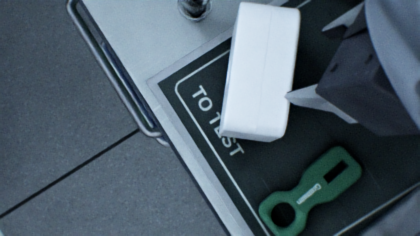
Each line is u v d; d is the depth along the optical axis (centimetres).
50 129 162.5
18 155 162.5
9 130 163.0
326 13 70.5
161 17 71.5
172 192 159.8
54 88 163.1
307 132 69.8
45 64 163.7
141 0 71.8
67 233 160.5
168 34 71.3
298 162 69.6
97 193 160.8
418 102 27.7
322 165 68.0
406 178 68.9
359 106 40.9
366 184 69.0
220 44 70.9
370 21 30.0
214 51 70.9
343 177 67.8
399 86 28.9
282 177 69.6
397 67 28.5
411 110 28.6
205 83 70.7
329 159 68.0
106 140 161.5
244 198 69.6
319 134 69.7
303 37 70.5
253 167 69.8
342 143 69.5
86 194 160.9
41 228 160.9
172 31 71.3
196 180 70.3
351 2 70.4
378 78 37.1
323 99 44.4
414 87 27.7
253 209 69.5
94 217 160.4
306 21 70.6
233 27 70.9
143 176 160.4
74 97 162.7
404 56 27.9
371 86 37.3
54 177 161.6
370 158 69.2
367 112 41.1
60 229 160.7
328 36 54.6
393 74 29.1
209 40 71.0
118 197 160.4
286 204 69.4
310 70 70.2
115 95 162.2
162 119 70.7
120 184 160.6
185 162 70.4
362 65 38.7
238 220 69.5
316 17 70.5
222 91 70.5
